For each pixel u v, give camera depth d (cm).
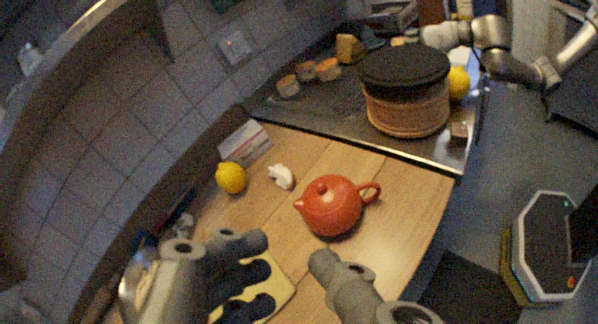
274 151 49.2
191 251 6.4
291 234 32.6
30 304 19.6
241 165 48.6
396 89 27.5
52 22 18.8
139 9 25.0
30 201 25.5
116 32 25.8
